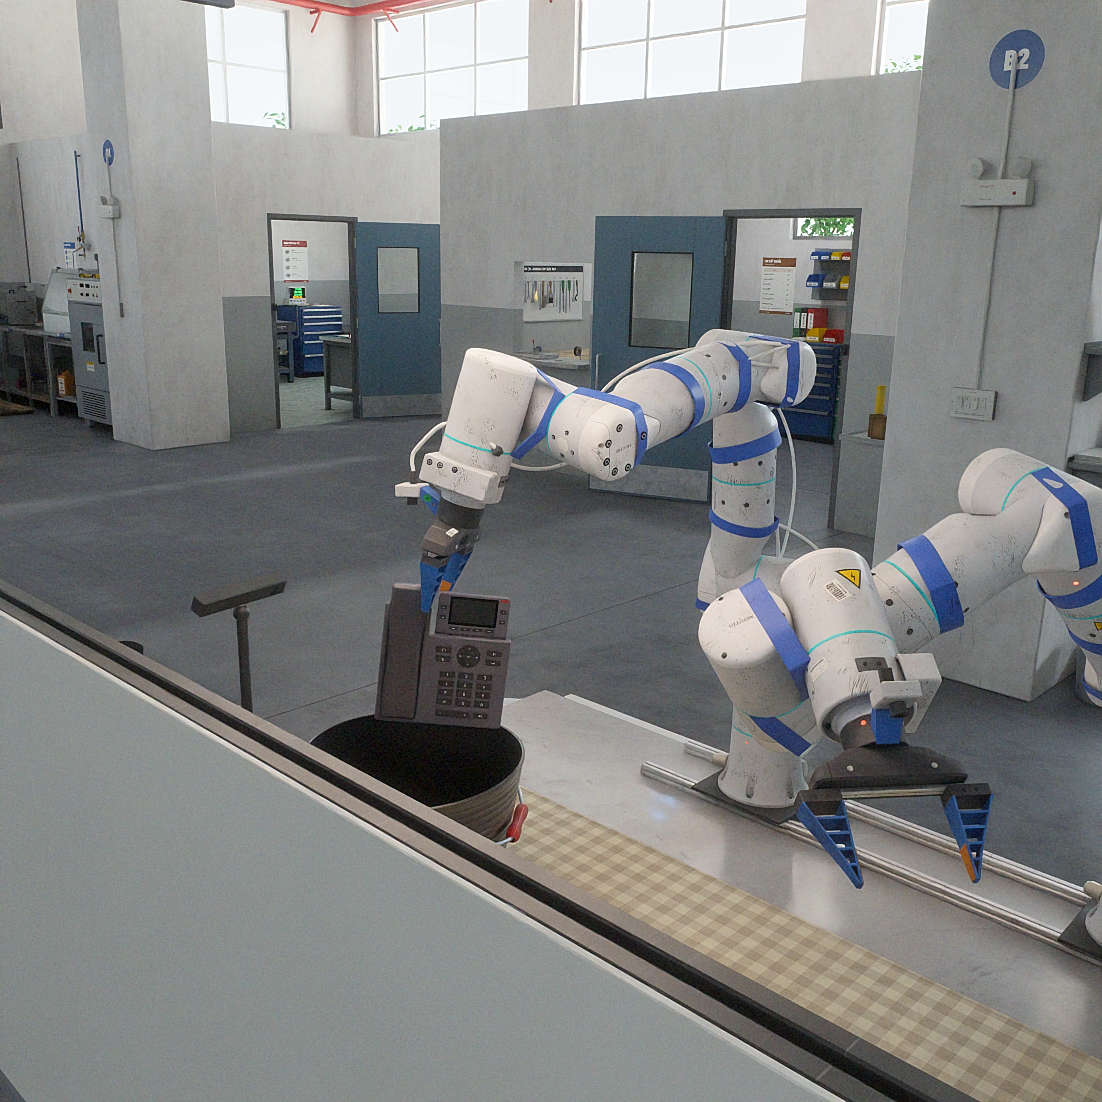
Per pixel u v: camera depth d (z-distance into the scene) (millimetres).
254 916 777
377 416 12156
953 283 4634
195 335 10151
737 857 1786
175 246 9847
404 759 1781
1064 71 4192
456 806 1480
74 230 12202
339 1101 740
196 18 9578
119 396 10351
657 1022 514
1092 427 4594
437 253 12000
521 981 580
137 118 9384
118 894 945
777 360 1625
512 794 1582
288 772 727
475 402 1420
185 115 9677
